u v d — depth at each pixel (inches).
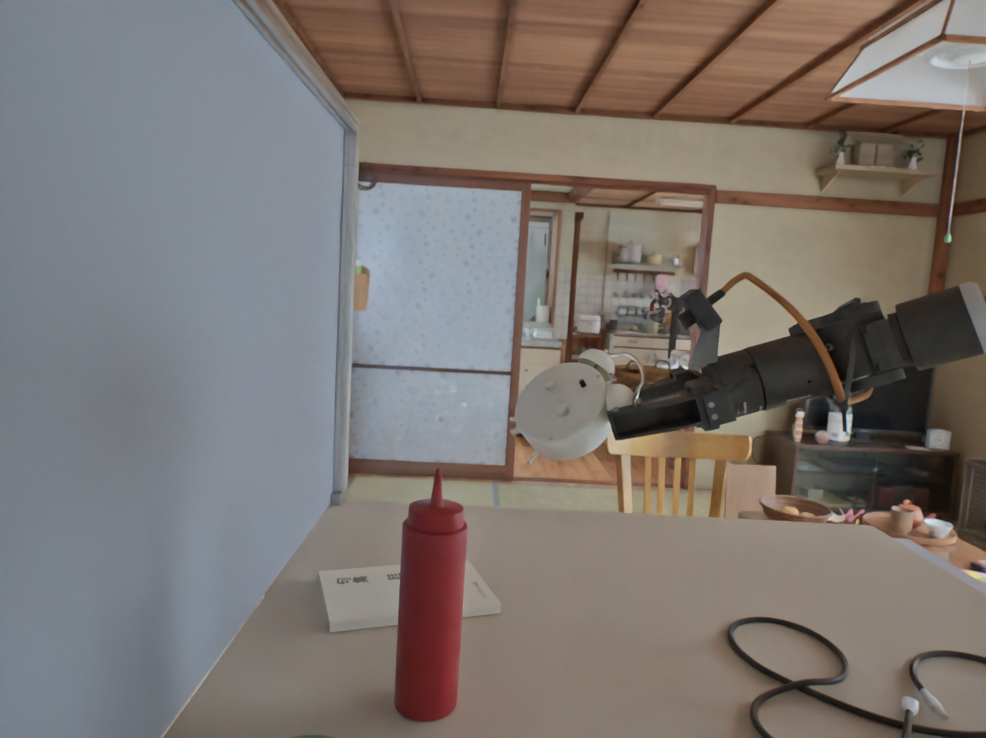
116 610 17.52
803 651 27.94
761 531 42.54
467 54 126.39
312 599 30.03
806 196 162.69
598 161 160.81
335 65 137.24
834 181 163.07
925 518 98.37
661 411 22.84
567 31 112.63
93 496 16.16
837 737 22.43
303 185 32.80
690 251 324.66
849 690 25.26
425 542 21.27
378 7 107.28
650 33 111.46
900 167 163.20
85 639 16.16
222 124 22.61
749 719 23.14
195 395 21.66
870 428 159.07
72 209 14.73
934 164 163.38
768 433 165.05
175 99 19.19
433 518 21.33
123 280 16.97
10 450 13.19
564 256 233.91
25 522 13.75
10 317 12.99
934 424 165.21
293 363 32.79
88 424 15.79
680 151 161.16
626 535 40.43
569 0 100.75
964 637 29.97
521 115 159.12
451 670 22.16
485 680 24.55
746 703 24.06
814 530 43.32
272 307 29.05
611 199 287.27
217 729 21.07
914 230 164.95
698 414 21.80
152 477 19.07
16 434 13.34
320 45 126.09
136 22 16.90
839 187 163.26
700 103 148.96
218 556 24.41
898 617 31.58
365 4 106.42
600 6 102.21
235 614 26.55
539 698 23.65
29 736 14.26
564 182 161.55
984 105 88.89
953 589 35.19
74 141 14.67
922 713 24.06
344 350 42.78
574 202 231.27
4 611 13.28
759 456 169.83
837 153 162.37
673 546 39.06
